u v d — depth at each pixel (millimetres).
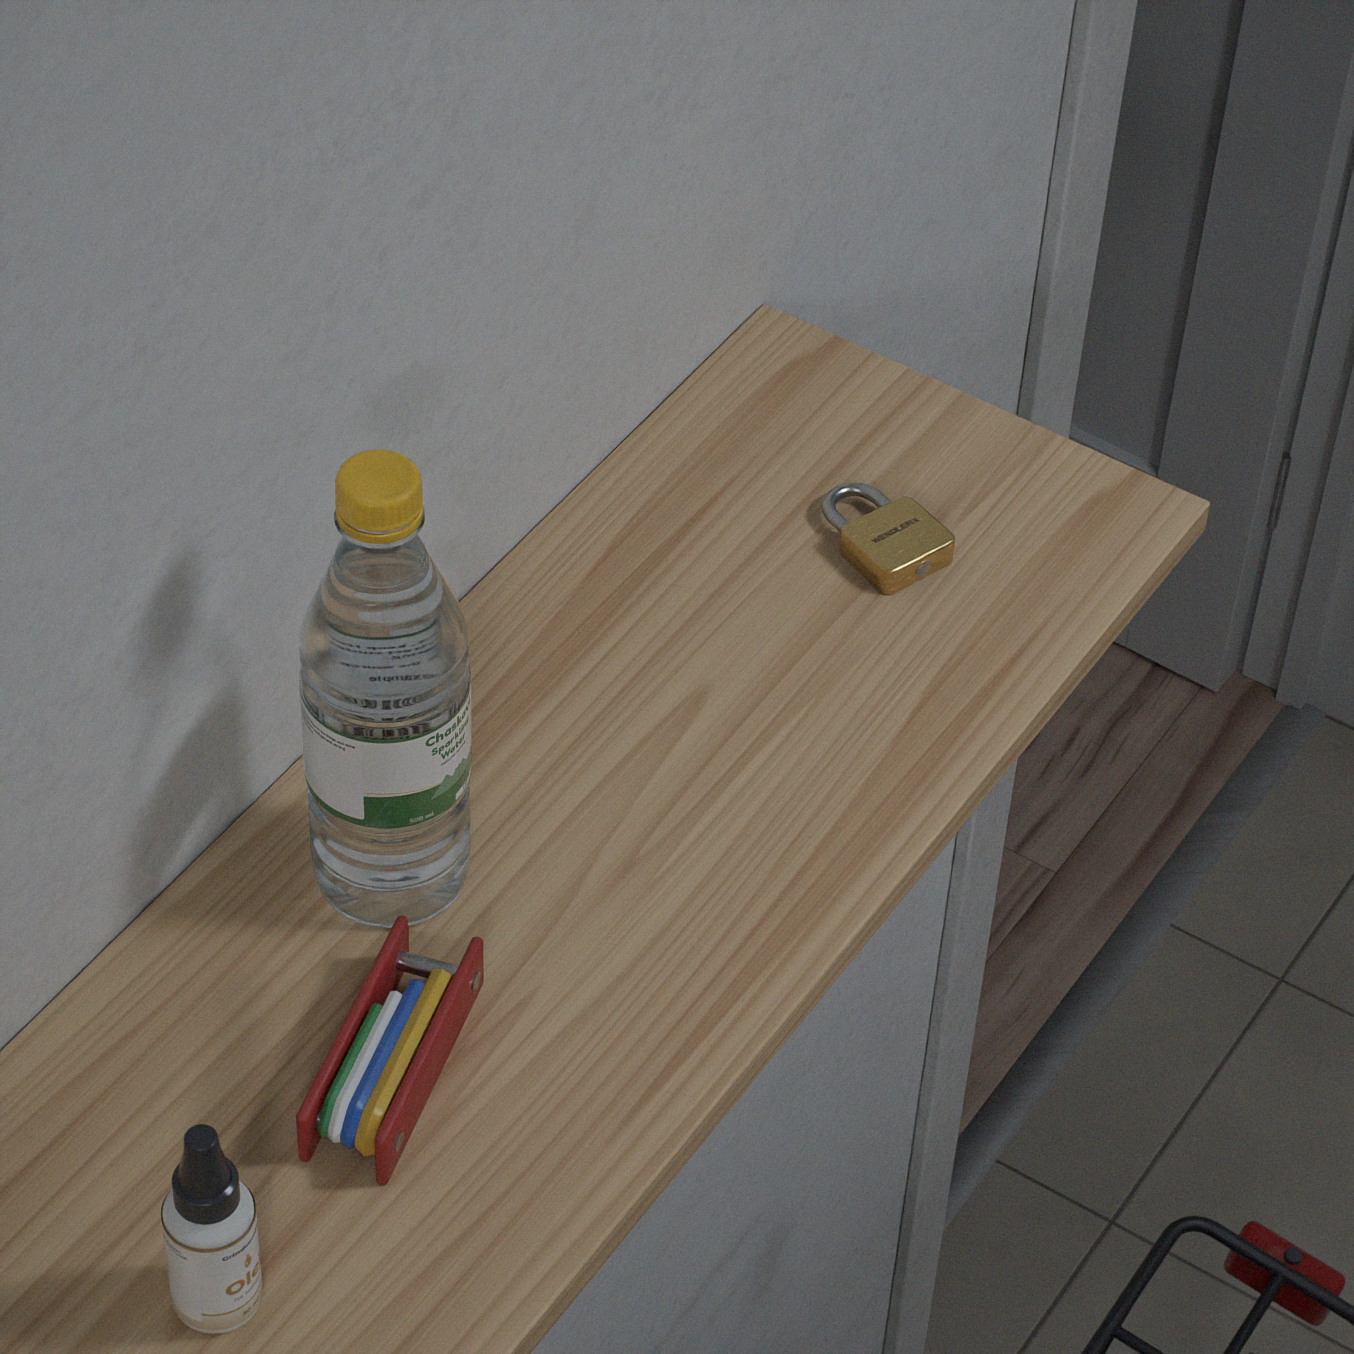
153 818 1364
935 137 1761
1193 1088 3132
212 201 1210
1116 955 3233
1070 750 3416
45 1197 1289
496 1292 1267
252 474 1315
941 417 1607
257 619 1367
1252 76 2988
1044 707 1484
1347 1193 3058
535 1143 1314
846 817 1434
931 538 1529
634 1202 1298
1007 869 3306
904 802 1441
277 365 1296
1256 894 3295
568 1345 2087
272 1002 1356
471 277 1398
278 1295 1263
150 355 1218
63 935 1343
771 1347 2482
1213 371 3215
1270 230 3076
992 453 1591
